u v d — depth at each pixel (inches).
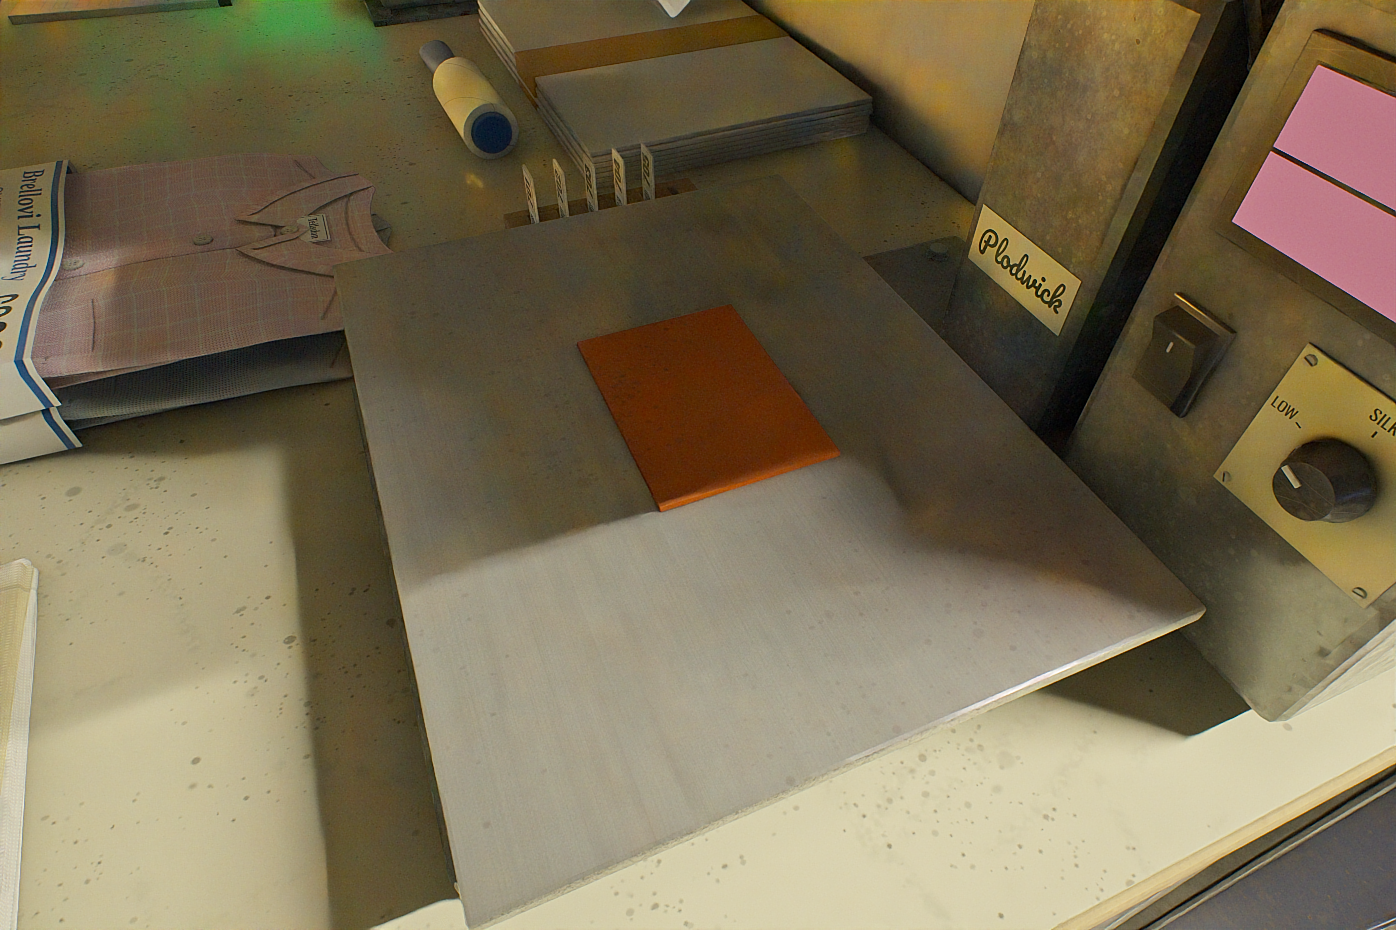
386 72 30.56
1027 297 15.18
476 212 23.84
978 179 24.09
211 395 17.79
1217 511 11.95
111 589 14.87
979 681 10.56
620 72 27.85
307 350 18.70
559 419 13.80
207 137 26.90
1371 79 8.51
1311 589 10.92
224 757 12.77
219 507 16.20
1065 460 14.65
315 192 21.69
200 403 17.77
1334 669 11.01
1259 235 10.03
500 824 9.30
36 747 12.86
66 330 16.94
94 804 12.27
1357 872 22.85
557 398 14.15
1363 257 9.02
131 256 19.14
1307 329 10.00
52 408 16.41
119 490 16.48
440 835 11.33
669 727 10.10
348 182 22.22
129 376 17.93
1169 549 12.99
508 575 11.63
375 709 13.33
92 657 13.93
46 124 27.45
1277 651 11.68
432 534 12.12
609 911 11.33
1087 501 12.65
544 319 15.67
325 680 13.67
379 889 11.50
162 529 15.82
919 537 12.15
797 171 25.65
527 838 9.20
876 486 12.83
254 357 18.40
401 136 27.06
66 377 16.54
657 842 9.19
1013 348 15.98
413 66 30.96
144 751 12.82
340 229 20.71
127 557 15.36
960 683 10.54
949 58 23.79
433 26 33.75
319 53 31.74
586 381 14.46
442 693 10.39
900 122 26.78
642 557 11.86
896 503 12.59
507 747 9.91
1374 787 17.76
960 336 17.44
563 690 10.43
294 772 12.62
